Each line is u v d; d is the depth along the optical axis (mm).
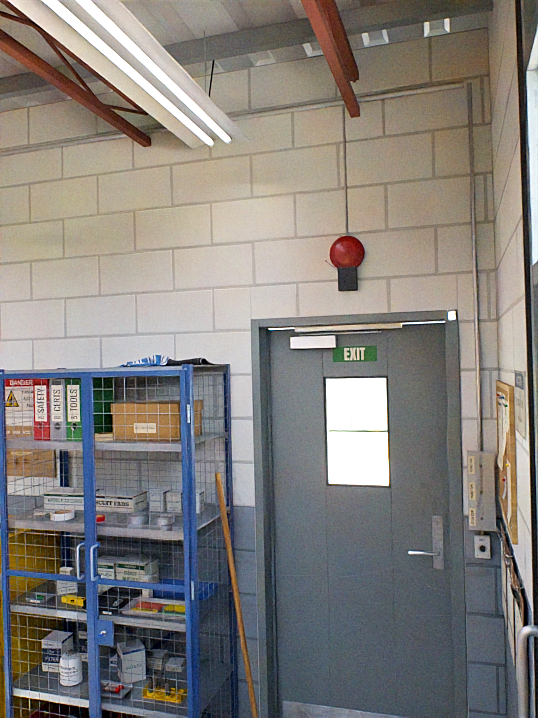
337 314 2649
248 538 2767
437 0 2237
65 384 2579
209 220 2827
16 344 3138
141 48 1849
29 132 3120
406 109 2566
